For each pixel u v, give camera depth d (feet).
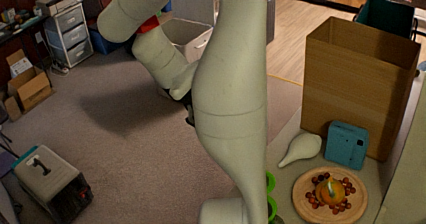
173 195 6.984
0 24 9.357
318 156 3.434
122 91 10.075
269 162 3.434
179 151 7.979
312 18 13.115
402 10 4.032
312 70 3.279
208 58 1.328
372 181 3.099
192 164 7.635
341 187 2.806
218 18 1.347
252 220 1.607
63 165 6.475
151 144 8.223
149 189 7.141
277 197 3.087
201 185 7.150
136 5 1.586
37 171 6.363
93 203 6.885
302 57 10.820
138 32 2.069
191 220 6.471
